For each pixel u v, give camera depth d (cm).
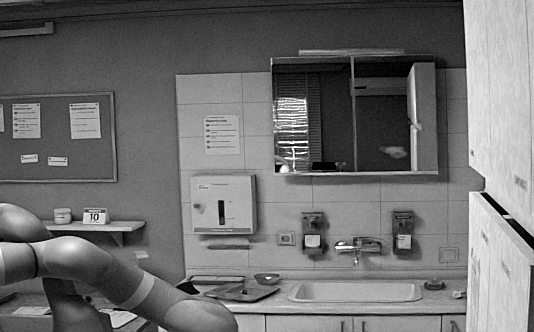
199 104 376.7
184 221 383.6
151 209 386.3
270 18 368.8
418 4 357.3
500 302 108.2
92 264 192.6
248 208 366.0
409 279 369.5
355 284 364.0
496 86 111.2
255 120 373.7
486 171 127.1
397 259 370.9
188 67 376.6
